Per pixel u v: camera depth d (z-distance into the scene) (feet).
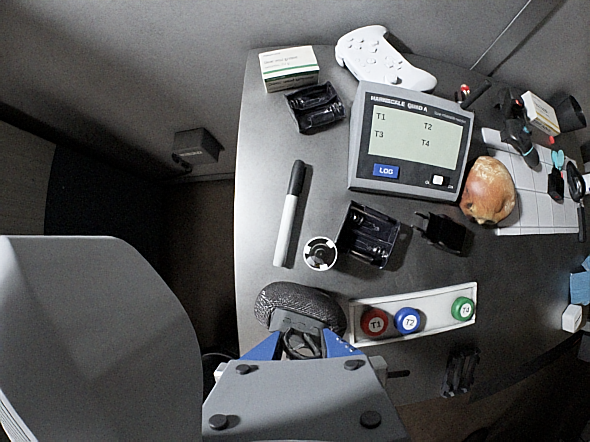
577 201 0.802
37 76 0.521
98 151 1.912
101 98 1.095
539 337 0.818
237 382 0.225
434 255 0.878
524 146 0.747
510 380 3.175
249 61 0.956
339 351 0.385
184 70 1.106
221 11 0.710
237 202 0.917
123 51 0.765
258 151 0.925
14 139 0.689
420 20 0.718
